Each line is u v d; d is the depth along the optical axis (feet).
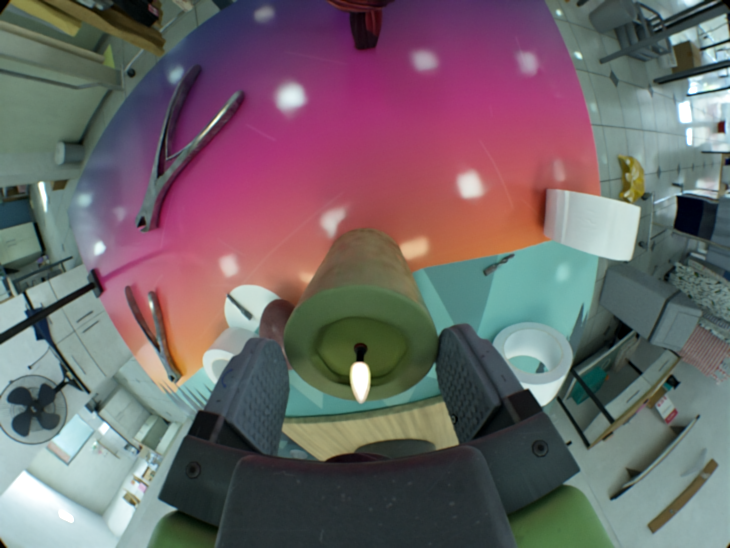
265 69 0.433
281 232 0.660
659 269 3.253
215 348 0.675
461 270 0.702
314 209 0.632
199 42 0.330
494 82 0.436
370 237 0.534
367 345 0.344
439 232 0.654
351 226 0.653
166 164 0.536
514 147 0.526
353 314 0.294
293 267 0.705
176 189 0.581
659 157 1.809
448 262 0.692
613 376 3.460
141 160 0.509
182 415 6.619
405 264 0.467
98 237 0.632
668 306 1.464
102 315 2.493
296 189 0.608
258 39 0.372
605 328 4.192
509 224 0.633
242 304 0.767
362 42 0.371
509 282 0.717
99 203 0.553
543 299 0.746
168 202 0.598
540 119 0.467
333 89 0.481
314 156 0.569
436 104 0.494
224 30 0.327
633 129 1.793
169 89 0.401
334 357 0.355
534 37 0.309
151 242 0.662
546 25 0.263
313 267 0.705
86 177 0.473
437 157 0.564
